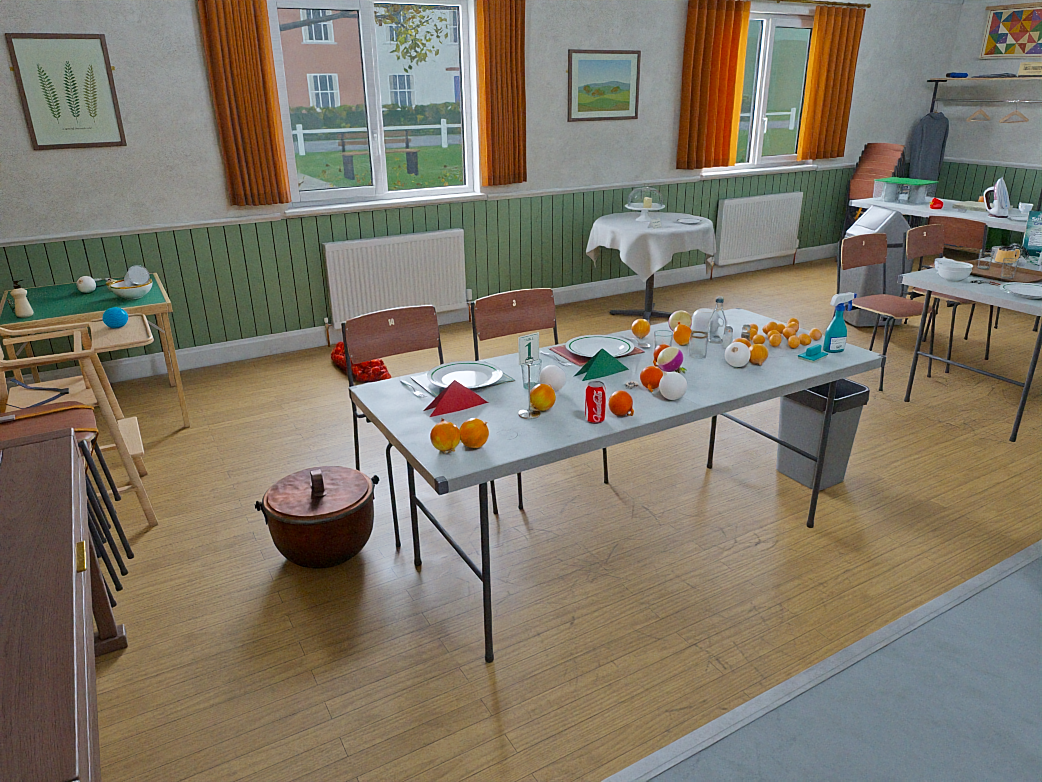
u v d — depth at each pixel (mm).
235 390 4434
